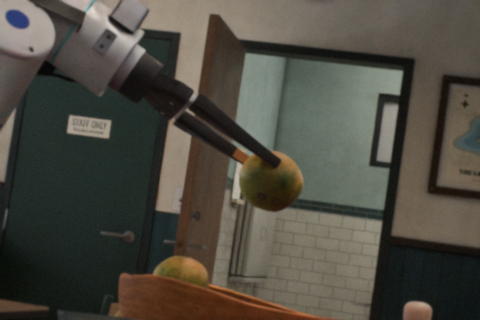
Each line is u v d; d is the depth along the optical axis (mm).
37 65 1471
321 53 6227
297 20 6272
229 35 5789
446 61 6119
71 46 1519
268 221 8180
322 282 8475
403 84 6139
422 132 6107
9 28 1444
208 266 6054
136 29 1536
